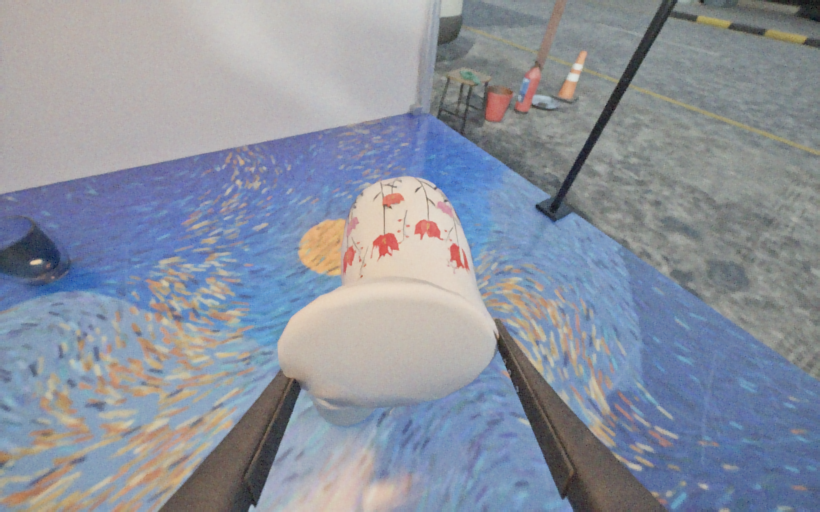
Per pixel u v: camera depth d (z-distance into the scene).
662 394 0.414
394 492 0.321
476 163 0.801
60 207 0.577
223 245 0.541
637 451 0.364
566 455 0.088
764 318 1.465
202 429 0.348
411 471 0.335
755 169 2.538
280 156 0.756
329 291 0.490
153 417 0.352
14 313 0.427
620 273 0.564
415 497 0.320
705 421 0.393
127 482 0.311
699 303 0.528
